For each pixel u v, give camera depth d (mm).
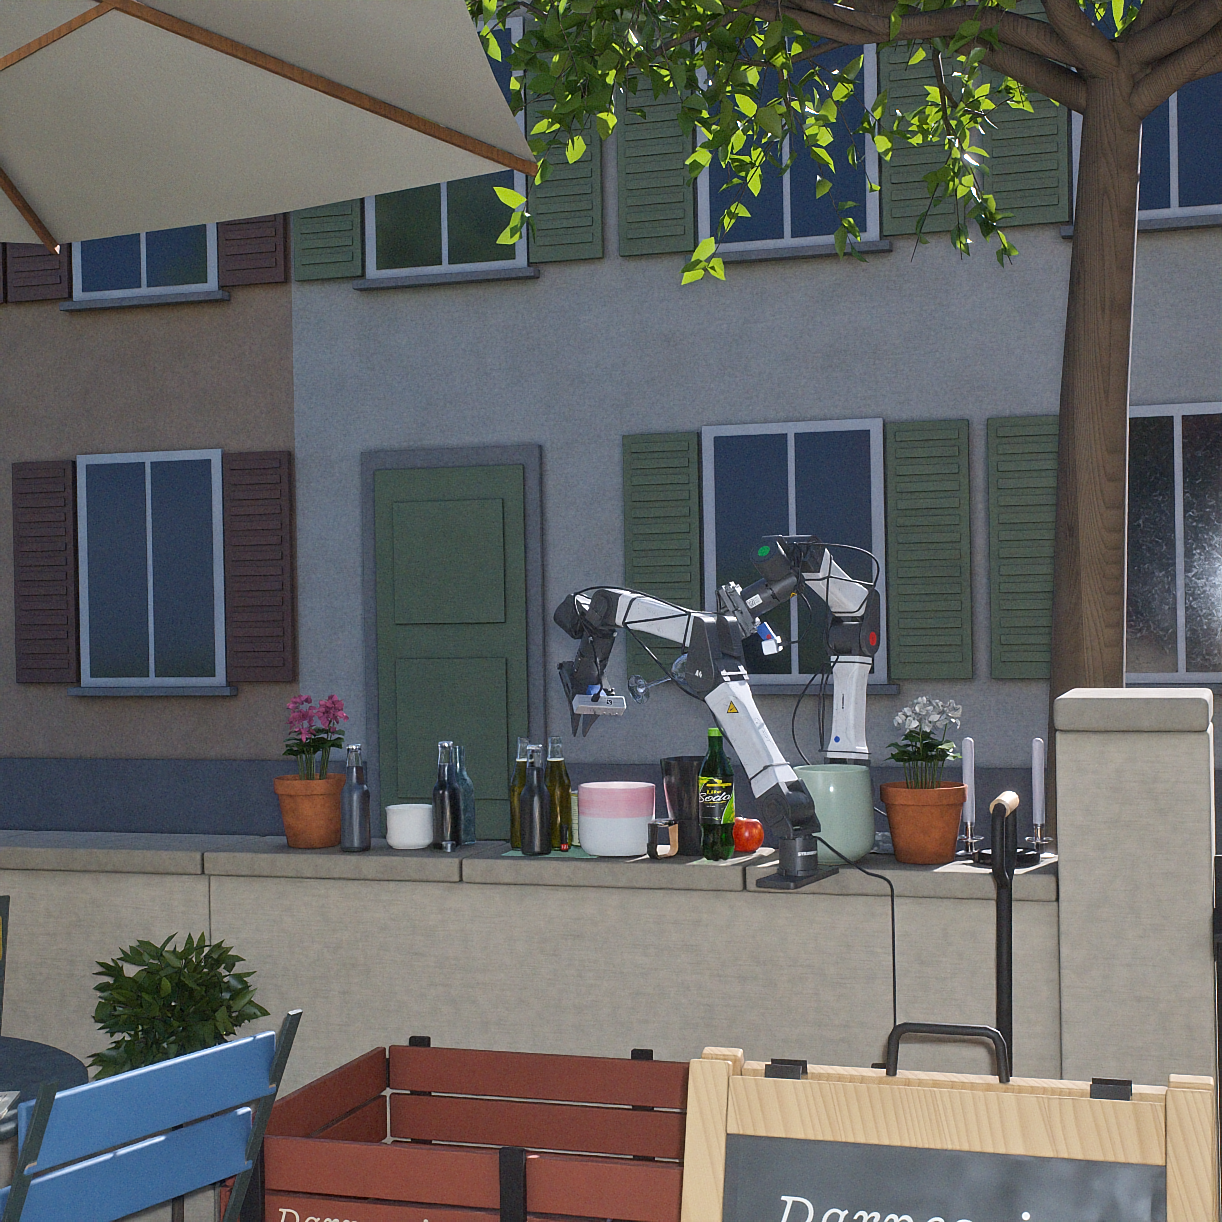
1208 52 4105
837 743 3698
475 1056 3385
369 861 3571
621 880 3418
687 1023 3409
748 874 3346
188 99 3210
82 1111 2233
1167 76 4140
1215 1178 2015
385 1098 3430
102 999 3781
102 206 3673
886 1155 2029
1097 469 4207
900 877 3263
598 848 3479
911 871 3260
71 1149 2219
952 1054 3264
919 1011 3280
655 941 3426
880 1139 2031
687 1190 2079
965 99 5052
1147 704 3110
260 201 3526
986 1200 1988
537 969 3496
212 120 3266
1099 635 4227
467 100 2885
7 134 3449
